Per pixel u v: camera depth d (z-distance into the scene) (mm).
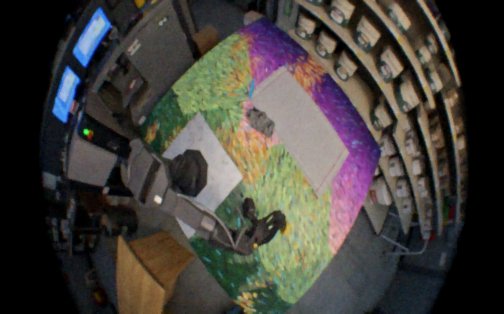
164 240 1148
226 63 793
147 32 613
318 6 681
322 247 583
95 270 901
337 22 626
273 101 733
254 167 664
